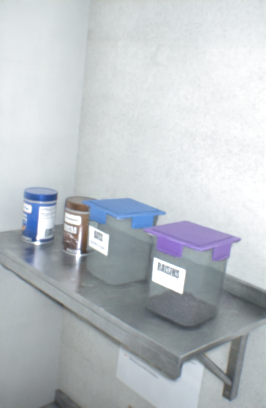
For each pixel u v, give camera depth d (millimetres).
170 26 1125
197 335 840
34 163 1327
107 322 888
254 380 1029
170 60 1133
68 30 1300
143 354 824
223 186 1050
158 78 1164
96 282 1017
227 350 1075
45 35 1257
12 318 1402
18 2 1185
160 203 1190
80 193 1420
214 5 1033
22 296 1407
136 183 1246
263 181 978
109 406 1394
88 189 1391
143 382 1279
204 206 1092
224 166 1044
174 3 1112
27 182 1326
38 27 1238
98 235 1016
